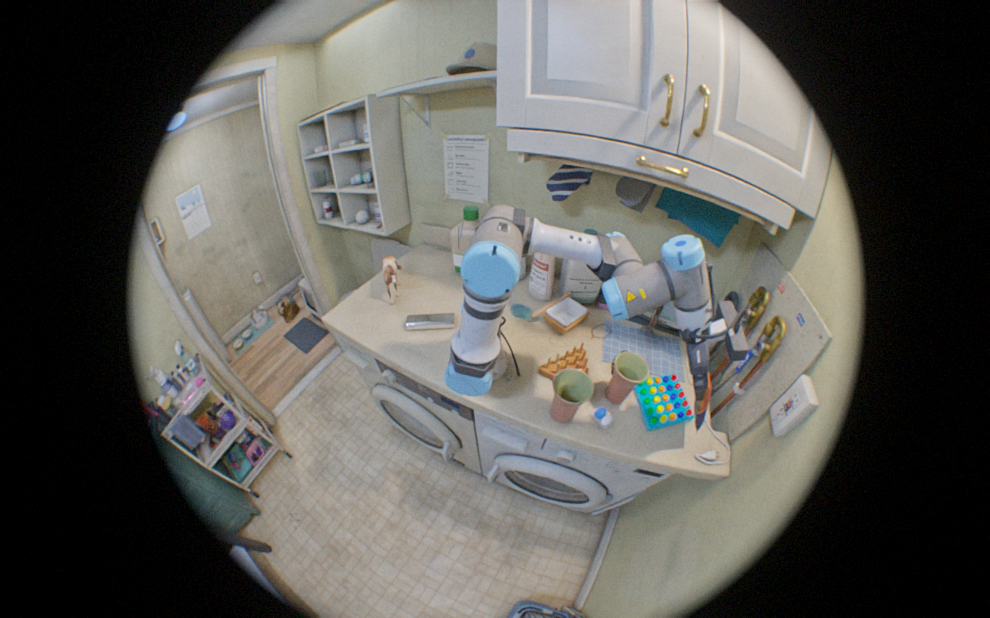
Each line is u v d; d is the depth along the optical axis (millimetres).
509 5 322
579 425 549
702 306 303
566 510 1032
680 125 353
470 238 921
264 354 1738
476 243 321
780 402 286
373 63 784
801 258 320
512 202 963
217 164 1215
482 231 348
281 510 827
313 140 1084
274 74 671
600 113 417
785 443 240
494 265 312
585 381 522
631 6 236
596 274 408
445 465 1243
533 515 1023
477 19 561
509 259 306
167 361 548
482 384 461
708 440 463
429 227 1190
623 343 748
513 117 497
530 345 751
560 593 664
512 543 905
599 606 457
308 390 1535
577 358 648
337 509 943
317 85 944
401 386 857
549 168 825
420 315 810
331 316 832
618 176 736
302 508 885
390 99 827
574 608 562
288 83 785
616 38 300
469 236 918
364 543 824
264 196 1835
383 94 674
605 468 593
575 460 628
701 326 318
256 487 875
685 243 290
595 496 660
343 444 1268
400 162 1030
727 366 584
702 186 395
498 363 640
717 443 449
